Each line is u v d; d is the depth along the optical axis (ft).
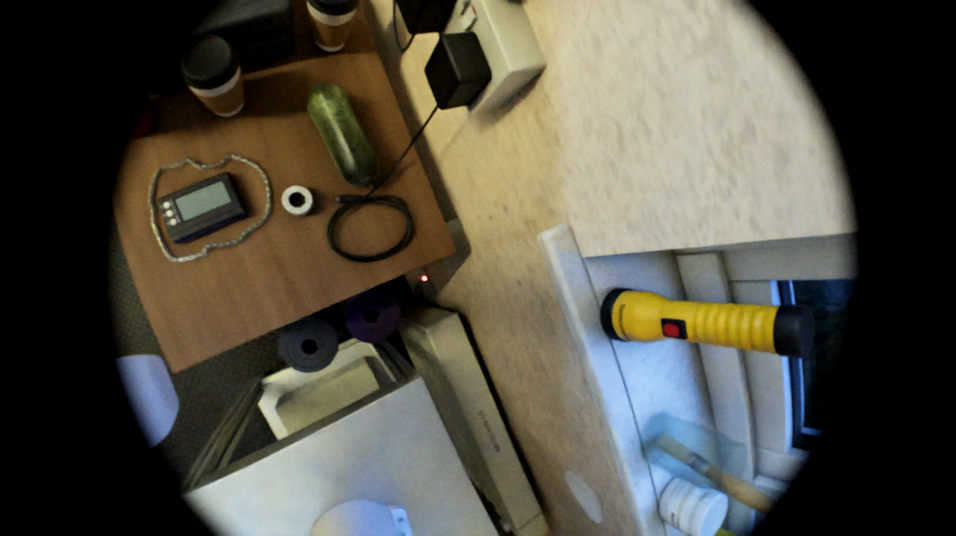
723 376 1.293
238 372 3.503
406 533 1.713
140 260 1.108
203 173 1.221
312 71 1.412
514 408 2.318
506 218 1.417
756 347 0.709
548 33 0.850
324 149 1.432
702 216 0.707
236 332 1.261
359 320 2.140
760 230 0.609
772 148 0.533
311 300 1.392
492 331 2.088
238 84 1.100
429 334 2.212
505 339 1.958
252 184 1.304
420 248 1.604
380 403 1.725
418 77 1.585
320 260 1.413
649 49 0.650
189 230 1.159
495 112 1.192
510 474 2.433
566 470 1.959
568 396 1.571
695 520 1.086
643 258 1.224
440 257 1.646
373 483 1.686
